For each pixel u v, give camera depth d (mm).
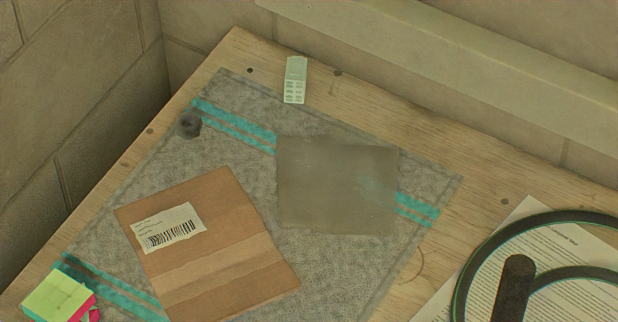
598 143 1521
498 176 1640
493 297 1534
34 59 1660
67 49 1716
